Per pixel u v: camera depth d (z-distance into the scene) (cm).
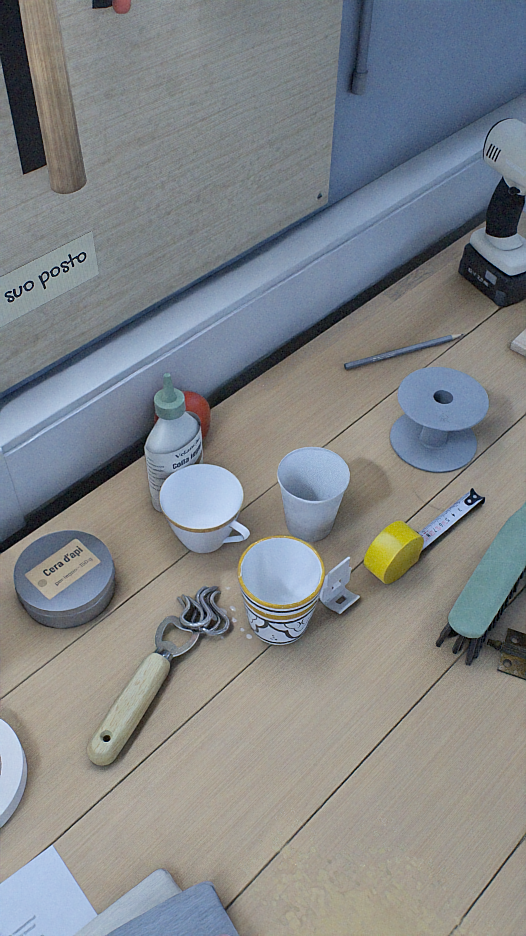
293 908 67.5
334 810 72.5
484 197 131.0
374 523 92.5
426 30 107.7
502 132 106.1
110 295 89.9
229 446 99.6
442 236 128.7
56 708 78.2
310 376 107.5
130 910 65.9
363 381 107.1
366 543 90.8
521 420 103.0
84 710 78.1
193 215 92.5
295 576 83.0
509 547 84.2
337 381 107.0
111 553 89.5
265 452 99.1
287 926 66.7
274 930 66.5
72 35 70.3
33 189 75.7
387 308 116.6
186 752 75.6
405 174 118.3
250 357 107.6
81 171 71.4
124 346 94.1
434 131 121.9
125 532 91.3
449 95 119.7
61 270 83.1
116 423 95.0
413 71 110.4
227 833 71.2
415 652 82.4
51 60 63.8
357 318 115.1
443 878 69.1
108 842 70.6
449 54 114.3
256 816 72.1
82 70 72.8
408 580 87.8
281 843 70.7
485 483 96.5
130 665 81.1
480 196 129.8
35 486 90.8
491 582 81.5
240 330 102.8
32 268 80.3
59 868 69.1
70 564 84.1
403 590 87.0
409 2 102.3
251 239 102.1
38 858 69.6
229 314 99.9
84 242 83.3
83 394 89.2
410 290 119.3
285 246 106.8
